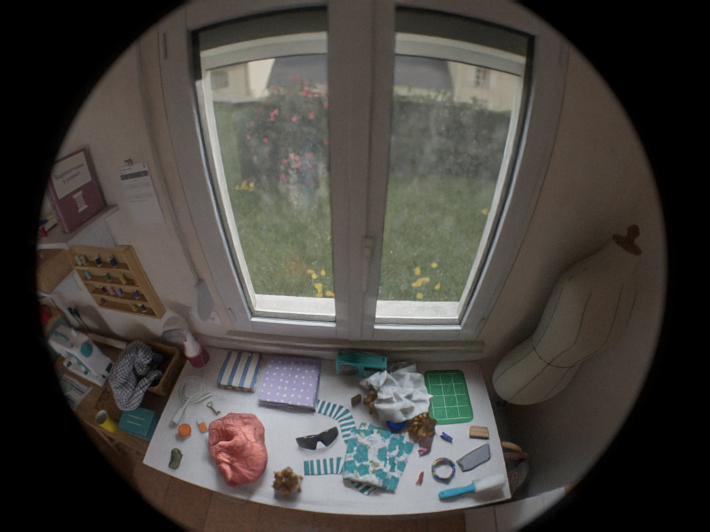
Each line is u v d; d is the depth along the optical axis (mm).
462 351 999
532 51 376
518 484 841
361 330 905
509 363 819
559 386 714
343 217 653
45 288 675
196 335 1039
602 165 502
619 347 594
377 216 646
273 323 926
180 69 420
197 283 814
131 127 509
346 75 448
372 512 567
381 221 654
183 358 1132
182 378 914
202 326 1010
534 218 631
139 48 359
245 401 868
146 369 911
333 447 747
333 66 436
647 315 489
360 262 720
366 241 667
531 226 648
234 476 589
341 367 939
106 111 467
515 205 597
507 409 1274
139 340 975
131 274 842
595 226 620
